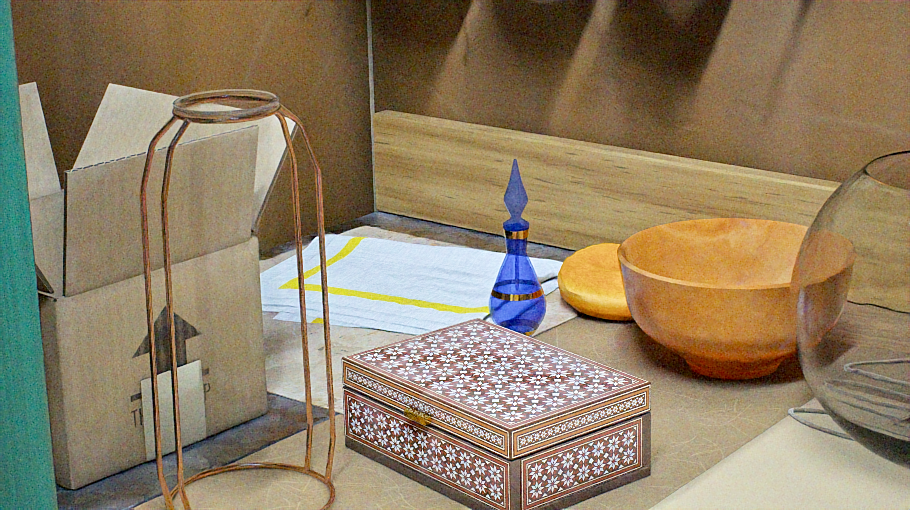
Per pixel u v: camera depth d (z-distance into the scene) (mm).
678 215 1493
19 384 878
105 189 1092
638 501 1098
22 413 882
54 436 1127
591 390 1104
